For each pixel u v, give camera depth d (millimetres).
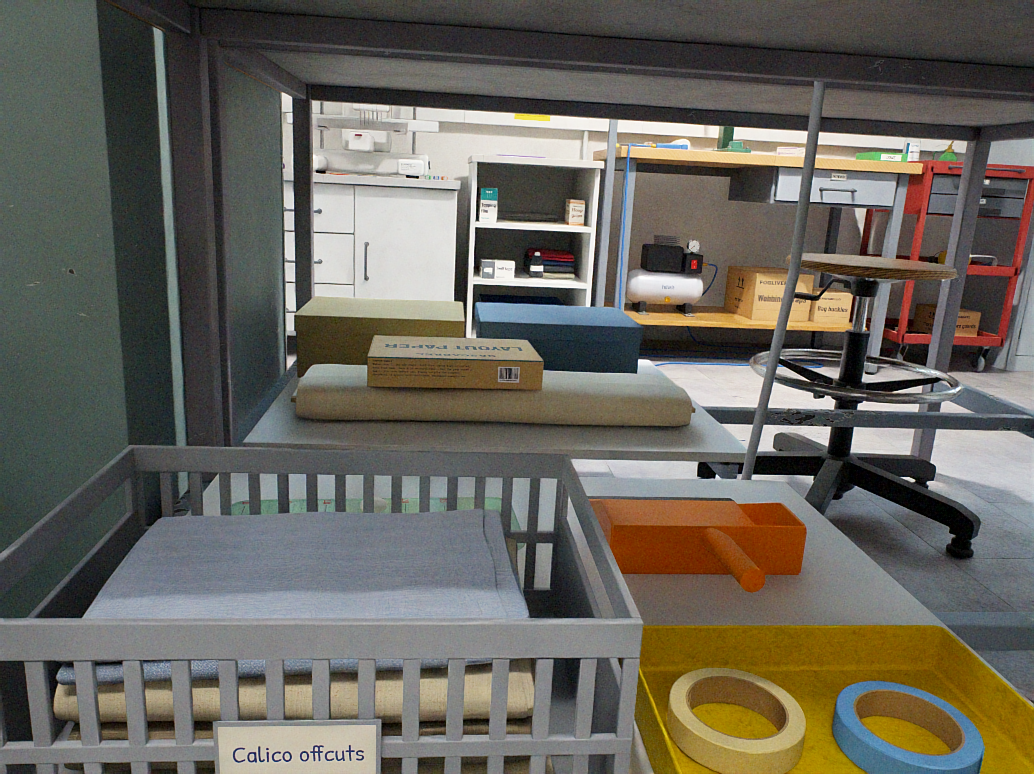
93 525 998
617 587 513
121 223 939
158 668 493
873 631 721
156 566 594
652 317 3335
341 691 510
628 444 1341
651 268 3384
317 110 3454
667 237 3367
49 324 932
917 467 1941
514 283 3144
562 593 733
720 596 851
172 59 994
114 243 917
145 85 1001
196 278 1063
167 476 723
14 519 987
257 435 1287
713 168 3588
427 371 1356
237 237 1468
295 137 1817
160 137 1059
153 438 1065
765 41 1021
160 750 461
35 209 899
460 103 1837
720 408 1684
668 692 679
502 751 482
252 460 726
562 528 744
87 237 912
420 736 479
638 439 1371
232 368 1197
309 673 506
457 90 1768
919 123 1948
